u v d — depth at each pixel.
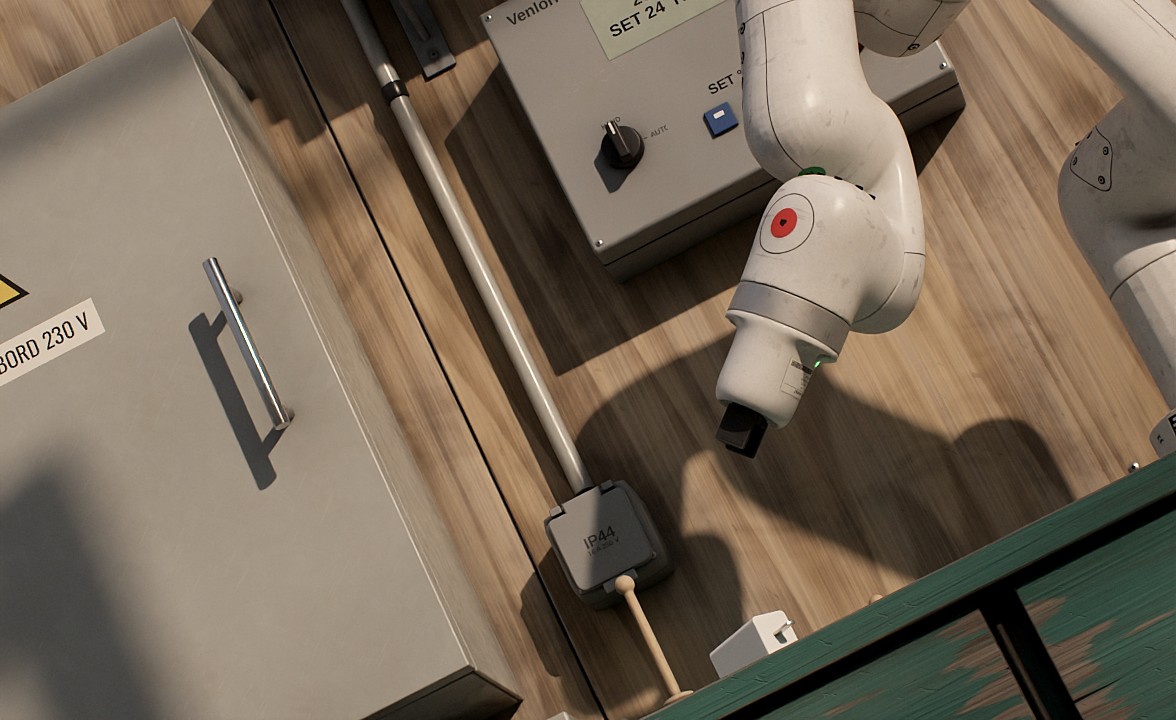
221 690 2.284
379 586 2.278
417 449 2.470
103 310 2.379
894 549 2.370
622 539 2.351
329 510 2.301
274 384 2.334
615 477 2.430
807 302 2.025
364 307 2.510
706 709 1.836
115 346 2.369
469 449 2.461
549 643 2.409
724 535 2.400
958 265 2.414
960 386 2.390
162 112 2.409
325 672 2.271
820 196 2.037
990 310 2.400
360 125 2.549
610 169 2.403
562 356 2.464
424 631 2.262
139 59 2.425
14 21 2.641
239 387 2.340
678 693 1.948
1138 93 2.095
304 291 2.367
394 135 2.541
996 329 2.395
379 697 2.257
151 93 2.415
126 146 2.409
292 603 2.289
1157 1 2.111
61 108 2.428
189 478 2.330
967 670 1.824
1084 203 2.175
